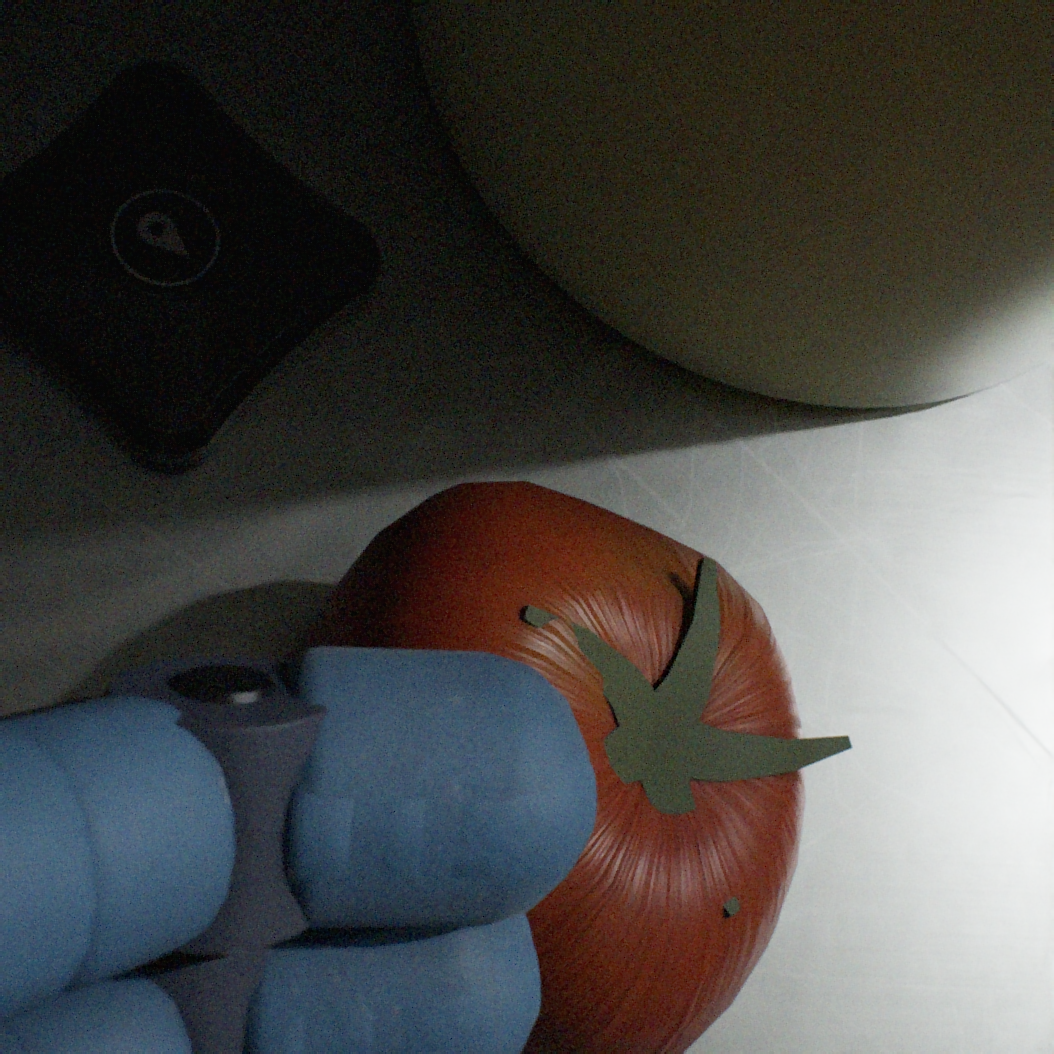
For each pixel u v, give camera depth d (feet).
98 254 0.567
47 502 0.567
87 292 0.561
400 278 0.623
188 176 0.580
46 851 0.216
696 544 0.619
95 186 0.572
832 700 0.614
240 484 0.585
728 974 0.437
